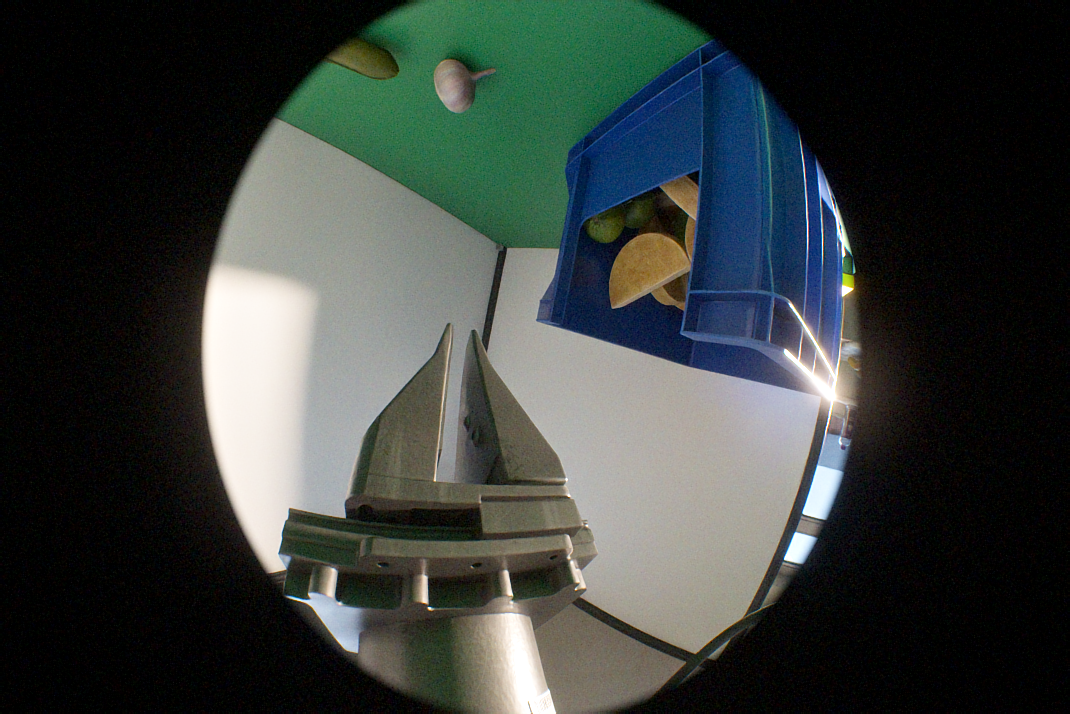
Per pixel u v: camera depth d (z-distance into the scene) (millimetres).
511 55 221
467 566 51
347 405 553
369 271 547
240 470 357
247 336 359
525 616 67
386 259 575
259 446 392
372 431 63
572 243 324
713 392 532
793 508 401
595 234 340
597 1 146
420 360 707
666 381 591
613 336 423
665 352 485
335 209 456
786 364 145
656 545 561
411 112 325
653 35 162
